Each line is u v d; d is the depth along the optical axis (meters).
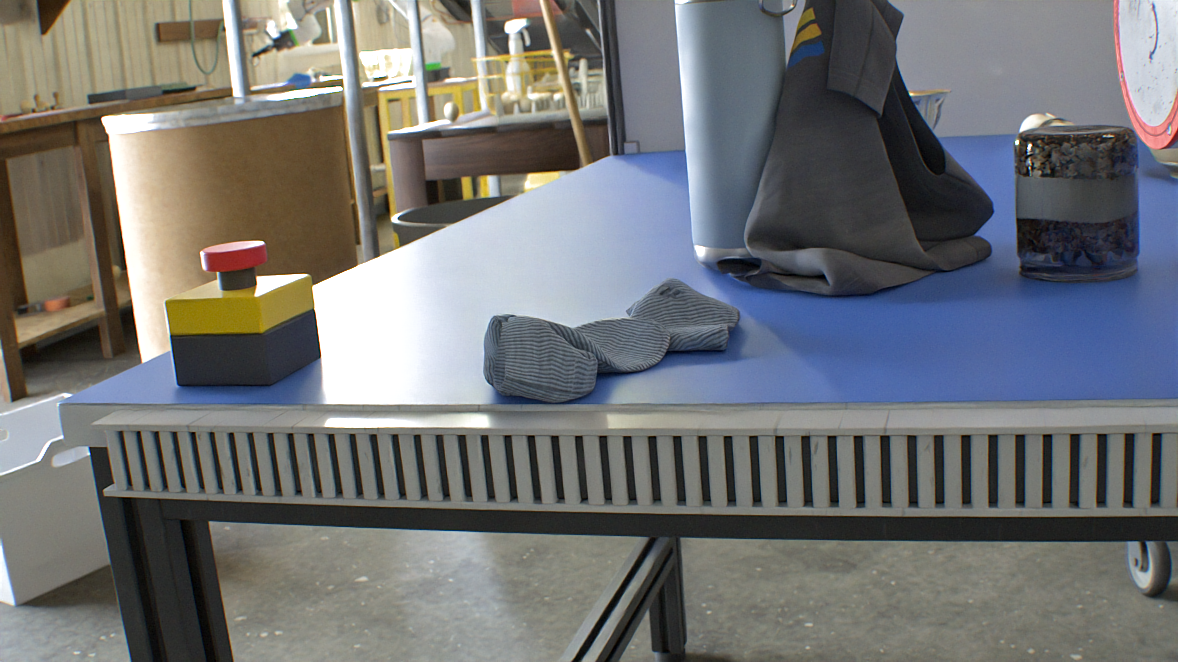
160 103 5.026
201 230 2.916
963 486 0.615
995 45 1.808
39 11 5.017
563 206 1.458
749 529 0.689
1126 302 0.799
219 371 0.789
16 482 2.516
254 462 0.721
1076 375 0.657
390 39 8.347
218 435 0.721
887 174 0.951
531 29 5.353
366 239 3.496
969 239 0.962
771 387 0.688
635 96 1.969
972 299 0.844
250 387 0.783
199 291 0.807
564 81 3.139
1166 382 0.630
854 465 0.626
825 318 0.828
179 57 6.028
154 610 0.828
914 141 0.965
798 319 0.832
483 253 1.192
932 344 0.743
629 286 0.984
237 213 2.919
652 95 1.961
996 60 1.813
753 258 0.923
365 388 0.758
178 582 0.808
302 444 0.706
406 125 6.564
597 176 1.719
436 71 6.279
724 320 0.801
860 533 0.673
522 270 1.089
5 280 4.181
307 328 0.825
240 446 0.718
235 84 3.494
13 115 4.685
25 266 4.983
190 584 0.821
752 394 0.678
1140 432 0.582
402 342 0.867
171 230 2.928
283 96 3.099
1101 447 0.592
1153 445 0.585
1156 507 0.588
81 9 5.328
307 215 3.010
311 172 3.011
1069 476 0.598
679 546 2.095
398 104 8.455
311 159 3.009
